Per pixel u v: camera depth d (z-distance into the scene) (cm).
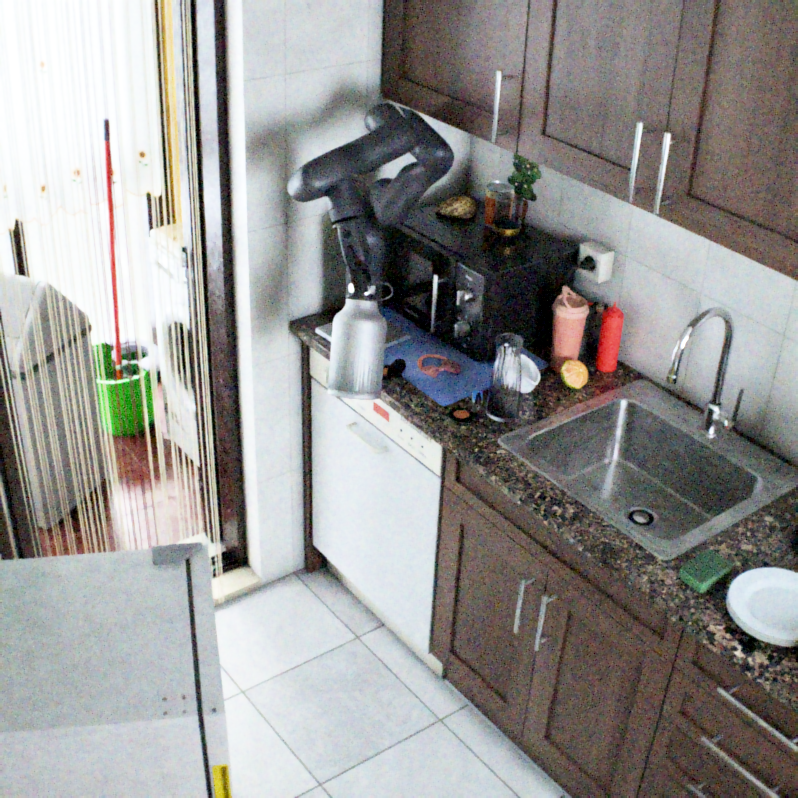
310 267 298.7
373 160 251.3
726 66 195.8
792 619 201.5
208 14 258.2
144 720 186.0
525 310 283.6
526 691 265.8
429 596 292.4
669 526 256.5
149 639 203.2
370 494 302.4
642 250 271.2
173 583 217.1
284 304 299.0
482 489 257.5
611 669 236.7
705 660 210.9
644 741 232.8
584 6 219.6
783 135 190.3
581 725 252.1
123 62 370.7
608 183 228.8
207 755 195.7
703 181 208.8
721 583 213.6
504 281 273.7
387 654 320.0
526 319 285.5
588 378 280.7
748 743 206.9
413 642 319.3
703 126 204.6
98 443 377.3
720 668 207.9
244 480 329.6
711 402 256.0
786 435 250.3
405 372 279.6
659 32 205.1
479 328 276.6
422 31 264.7
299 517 340.3
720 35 194.6
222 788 200.9
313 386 311.1
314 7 262.2
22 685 191.1
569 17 224.0
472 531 264.8
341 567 330.8
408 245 291.2
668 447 266.1
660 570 216.8
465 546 270.8
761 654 196.5
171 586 216.3
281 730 293.4
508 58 241.9
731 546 223.7
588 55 223.1
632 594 223.7
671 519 258.9
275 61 262.7
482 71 251.5
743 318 251.0
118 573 218.8
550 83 234.7
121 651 200.1
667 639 217.3
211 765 195.0
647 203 221.4
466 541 269.7
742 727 206.0
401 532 294.6
